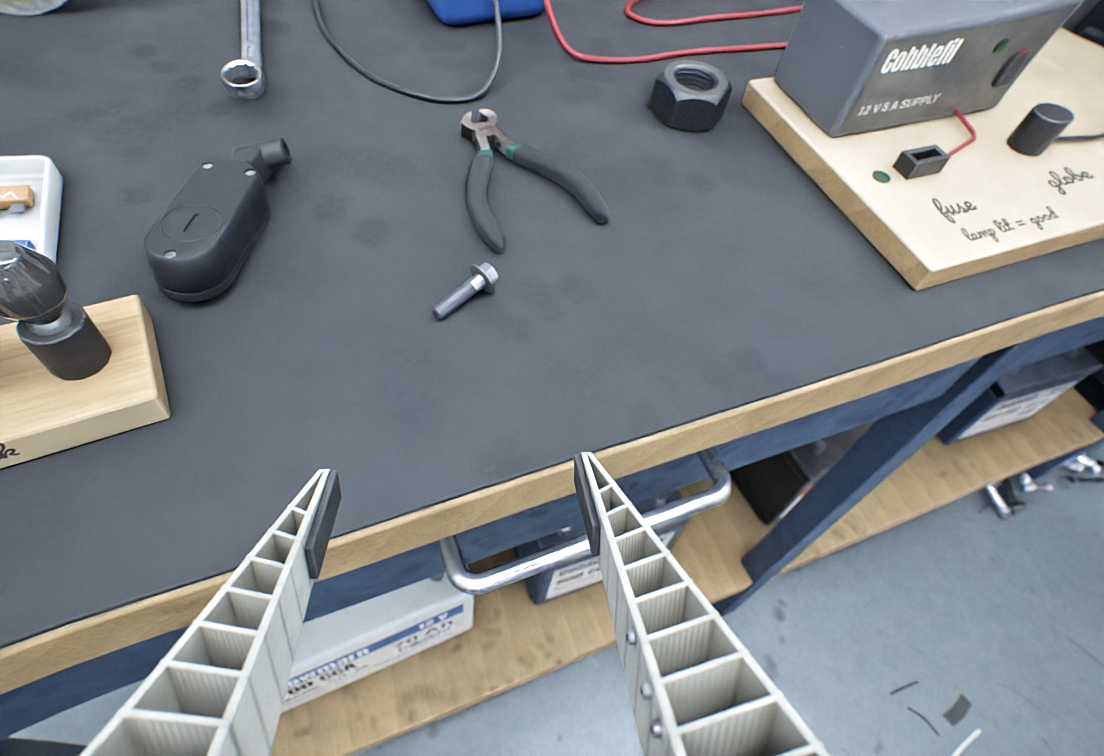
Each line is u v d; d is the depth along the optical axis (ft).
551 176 1.295
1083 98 1.589
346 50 1.507
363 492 0.883
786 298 1.184
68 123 1.259
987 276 1.276
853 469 2.406
